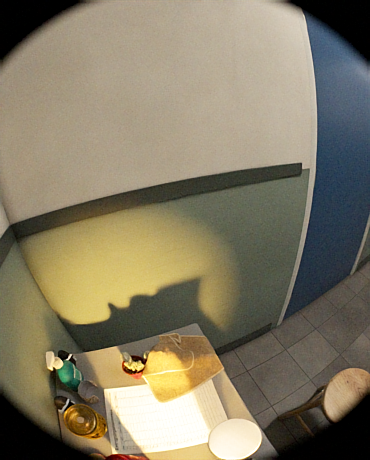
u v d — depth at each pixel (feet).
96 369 1.706
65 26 1.094
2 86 1.127
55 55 1.220
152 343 2.007
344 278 5.292
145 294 2.660
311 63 2.033
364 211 4.180
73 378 1.389
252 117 2.147
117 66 1.494
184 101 1.851
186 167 2.155
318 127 2.583
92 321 2.564
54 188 1.771
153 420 1.250
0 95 1.160
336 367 3.080
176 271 2.669
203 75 1.781
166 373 1.533
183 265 2.666
